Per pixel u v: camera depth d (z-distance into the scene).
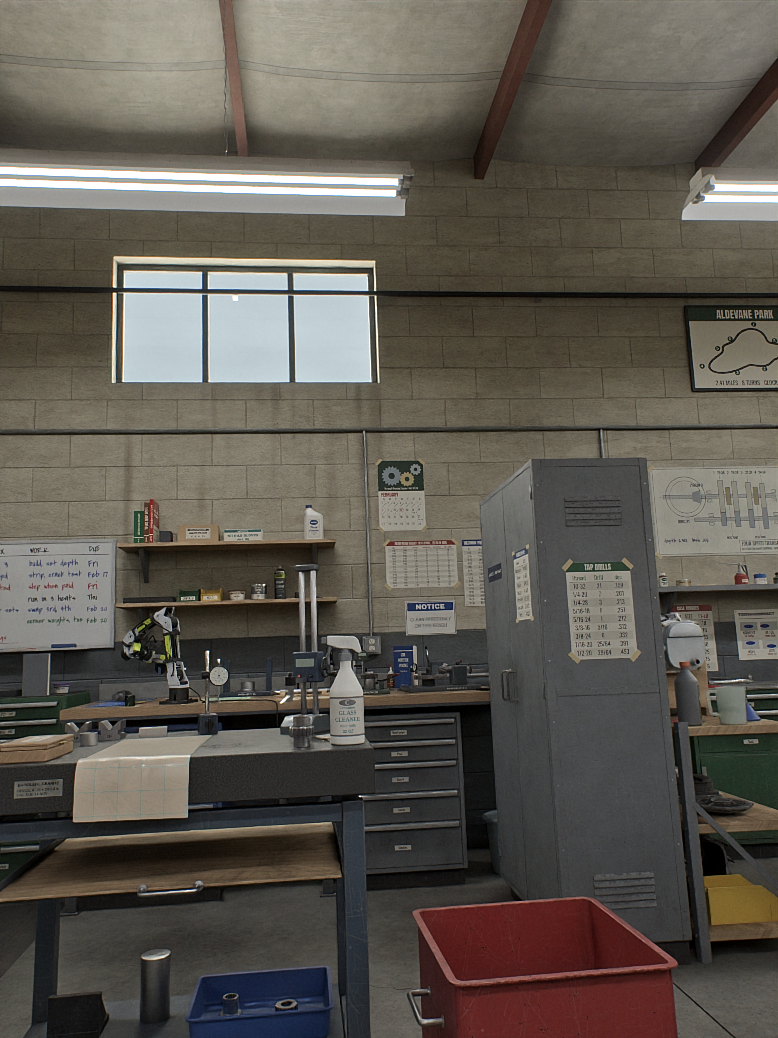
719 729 3.022
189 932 3.377
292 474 4.850
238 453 4.839
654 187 5.401
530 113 4.864
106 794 1.765
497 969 1.895
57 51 4.232
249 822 1.842
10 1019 2.640
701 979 2.747
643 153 5.280
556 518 3.080
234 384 4.905
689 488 5.079
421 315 5.095
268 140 5.038
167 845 2.168
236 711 3.854
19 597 4.571
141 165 3.412
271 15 4.062
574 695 2.975
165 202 3.729
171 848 2.132
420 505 4.894
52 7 3.953
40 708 4.046
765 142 5.236
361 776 1.843
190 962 3.049
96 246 4.962
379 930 3.310
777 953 2.956
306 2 3.974
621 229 5.328
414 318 5.088
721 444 5.149
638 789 2.944
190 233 5.035
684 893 2.898
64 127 4.827
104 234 4.980
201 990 2.168
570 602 3.031
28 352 4.815
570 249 5.269
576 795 2.919
